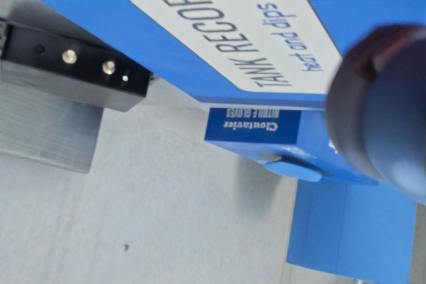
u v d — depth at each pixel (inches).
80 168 20.80
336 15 7.73
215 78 12.19
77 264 22.86
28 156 18.66
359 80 2.73
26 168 20.30
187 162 29.70
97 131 21.50
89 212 23.32
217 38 9.60
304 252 30.23
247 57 10.32
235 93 13.17
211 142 22.71
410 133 2.31
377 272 28.31
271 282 40.34
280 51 9.64
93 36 13.23
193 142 30.12
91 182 23.32
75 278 22.80
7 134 17.85
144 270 26.88
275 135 20.36
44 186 21.09
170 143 28.22
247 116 21.51
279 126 20.35
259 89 12.40
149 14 9.07
